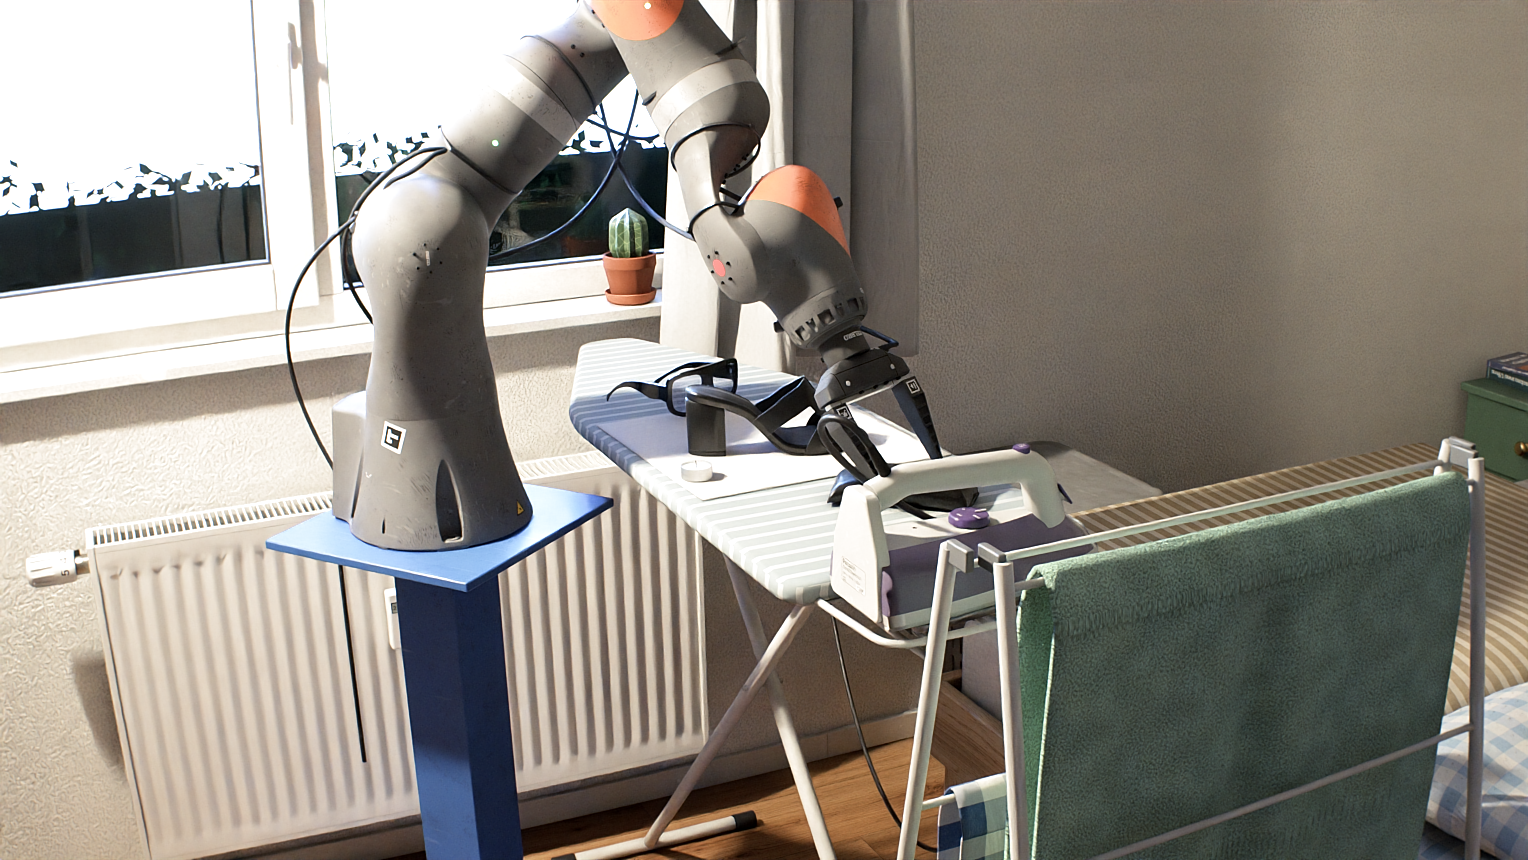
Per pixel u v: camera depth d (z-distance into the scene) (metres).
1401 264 3.388
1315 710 1.310
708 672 2.888
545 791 2.808
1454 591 1.365
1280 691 1.284
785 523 1.743
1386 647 1.337
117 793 2.461
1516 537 2.354
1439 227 3.414
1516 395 3.432
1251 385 3.278
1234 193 3.121
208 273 2.402
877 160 2.598
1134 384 3.136
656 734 2.730
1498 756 1.641
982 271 2.909
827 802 2.879
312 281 2.459
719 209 1.775
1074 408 3.086
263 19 2.313
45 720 2.377
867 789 2.922
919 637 1.499
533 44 1.869
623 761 2.715
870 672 3.045
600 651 2.639
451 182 1.904
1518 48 3.391
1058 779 1.198
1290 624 1.267
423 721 2.092
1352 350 3.386
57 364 2.333
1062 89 2.879
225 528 2.307
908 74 2.549
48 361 2.325
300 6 2.350
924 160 2.795
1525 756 1.640
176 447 2.364
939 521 1.562
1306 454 3.406
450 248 1.839
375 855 2.681
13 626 2.318
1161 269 3.090
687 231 1.823
